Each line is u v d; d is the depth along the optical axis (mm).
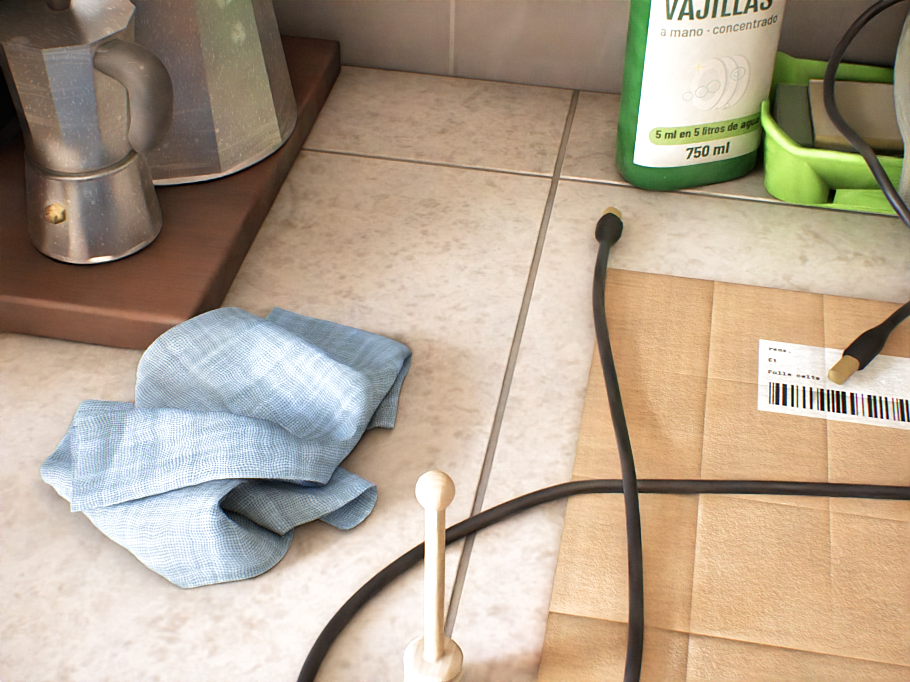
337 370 611
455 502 587
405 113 830
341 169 782
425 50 861
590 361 659
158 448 576
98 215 659
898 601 545
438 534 453
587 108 839
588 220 748
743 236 739
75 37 606
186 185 727
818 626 534
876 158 720
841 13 800
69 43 603
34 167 652
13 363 650
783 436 615
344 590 549
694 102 734
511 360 660
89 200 654
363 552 564
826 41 812
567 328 677
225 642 528
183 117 710
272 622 536
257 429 574
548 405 634
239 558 546
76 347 659
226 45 705
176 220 702
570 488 581
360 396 600
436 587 468
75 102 623
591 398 632
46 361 651
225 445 566
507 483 596
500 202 760
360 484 580
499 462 606
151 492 557
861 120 754
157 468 564
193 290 658
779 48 819
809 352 660
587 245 731
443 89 853
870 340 652
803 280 711
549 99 846
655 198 766
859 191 747
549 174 783
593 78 853
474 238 733
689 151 753
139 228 676
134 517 554
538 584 553
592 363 651
